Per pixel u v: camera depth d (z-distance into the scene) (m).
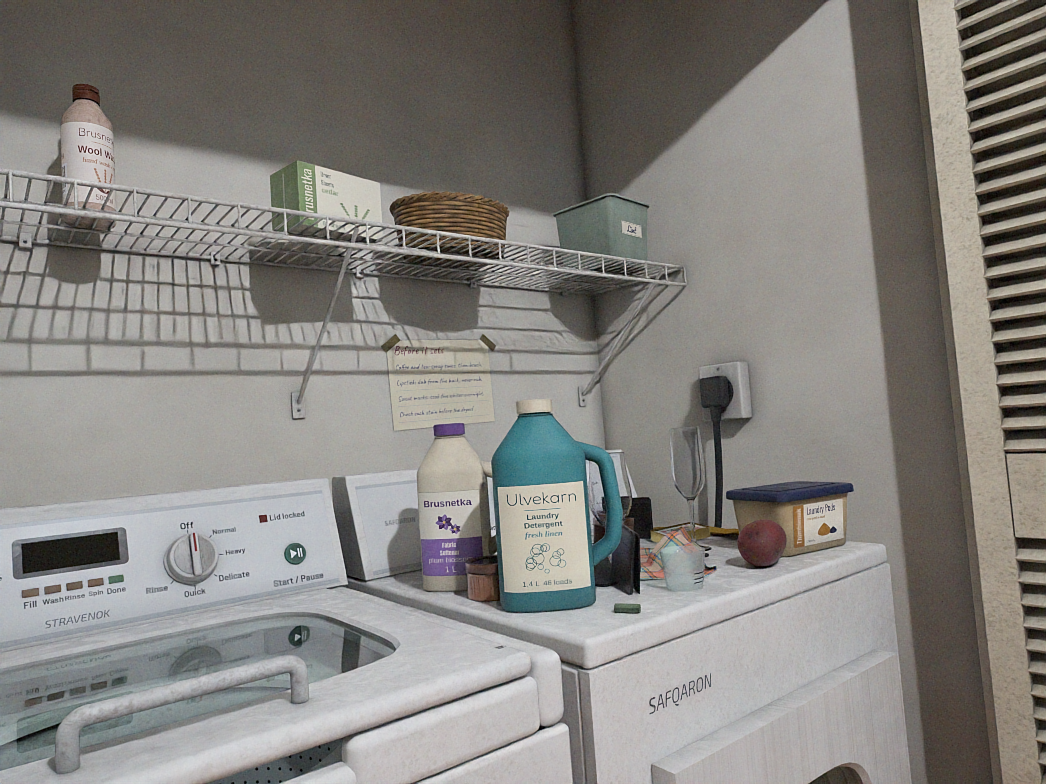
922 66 1.177
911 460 1.249
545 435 0.906
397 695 0.617
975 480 1.046
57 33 1.161
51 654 0.833
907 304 1.250
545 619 0.850
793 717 0.907
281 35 1.401
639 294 1.745
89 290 1.155
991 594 1.032
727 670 0.890
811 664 1.006
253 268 1.324
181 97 1.272
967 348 1.051
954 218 1.062
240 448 1.280
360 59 1.505
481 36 1.718
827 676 1.013
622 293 1.790
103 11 1.206
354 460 1.413
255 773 0.970
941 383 1.208
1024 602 1.001
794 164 1.415
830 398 1.364
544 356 1.748
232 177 1.316
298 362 1.361
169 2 1.275
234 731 0.556
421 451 1.510
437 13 1.642
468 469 1.048
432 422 1.530
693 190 1.611
